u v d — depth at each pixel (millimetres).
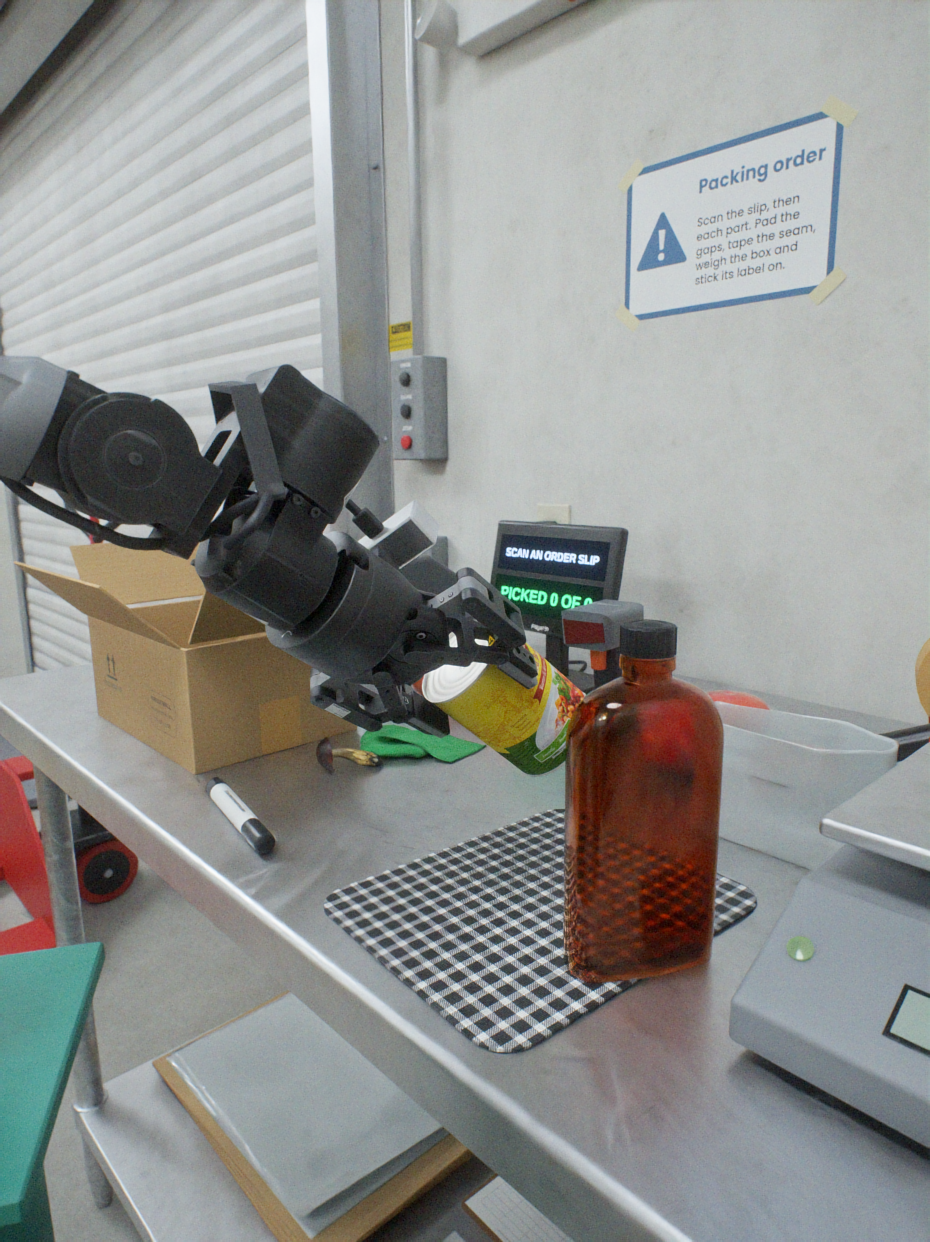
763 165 985
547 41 1188
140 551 1066
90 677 1192
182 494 369
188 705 798
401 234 1483
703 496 1111
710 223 1045
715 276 1051
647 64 1077
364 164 1504
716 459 1089
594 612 845
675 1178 350
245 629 821
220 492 390
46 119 2628
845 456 965
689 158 1053
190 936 2099
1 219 3129
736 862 624
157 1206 1111
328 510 421
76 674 1210
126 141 2198
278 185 1696
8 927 2147
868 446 944
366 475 1605
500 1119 392
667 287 1104
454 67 1329
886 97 877
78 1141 1462
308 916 557
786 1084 401
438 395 1439
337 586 435
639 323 1145
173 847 667
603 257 1172
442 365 1435
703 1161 358
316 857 640
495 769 818
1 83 2536
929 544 912
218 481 389
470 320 1386
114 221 2332
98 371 2559
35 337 2985
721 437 1079
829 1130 373
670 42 1049
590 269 1192
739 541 1081
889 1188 343
